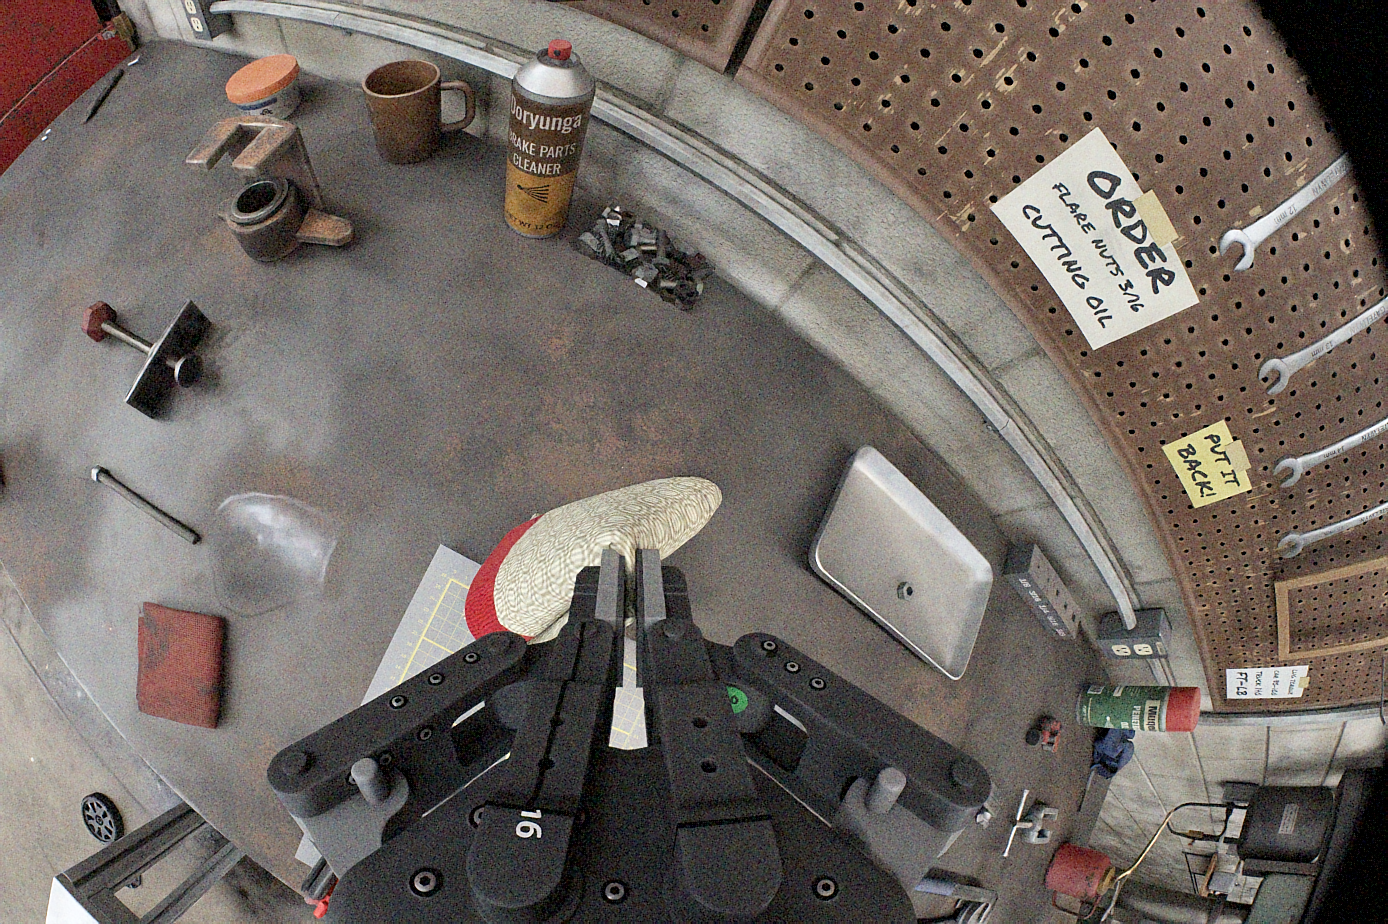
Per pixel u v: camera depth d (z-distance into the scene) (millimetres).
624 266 450
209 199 398
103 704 291
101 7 364
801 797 83
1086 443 322
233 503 351
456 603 363
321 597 350
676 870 53
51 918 187
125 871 298
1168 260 139
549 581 172
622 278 448
